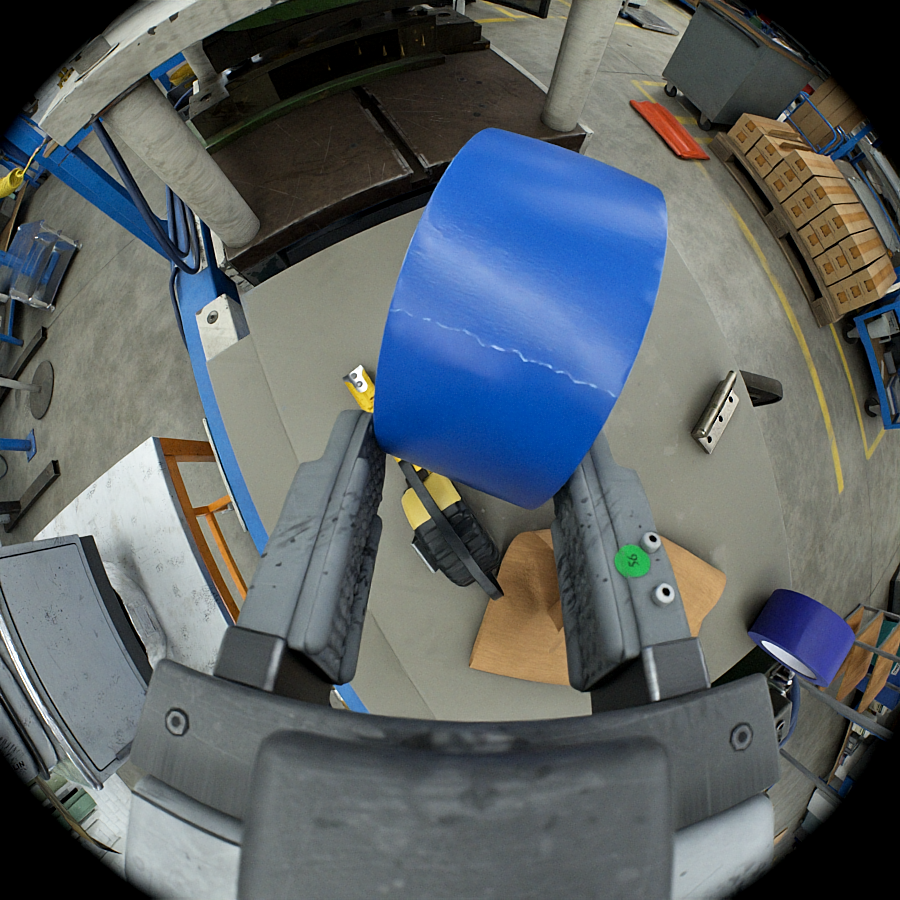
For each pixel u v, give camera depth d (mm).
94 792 794
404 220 272
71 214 1265
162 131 134
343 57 264
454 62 313
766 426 1176
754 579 257
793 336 1191
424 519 196
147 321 1214
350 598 80
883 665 640
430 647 258
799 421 1175
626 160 1229
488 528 262
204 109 248
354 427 98
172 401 1197
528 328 66
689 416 264
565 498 96
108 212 710
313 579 64
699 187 1224
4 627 126
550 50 1274
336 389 266
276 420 333
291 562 65
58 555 237
